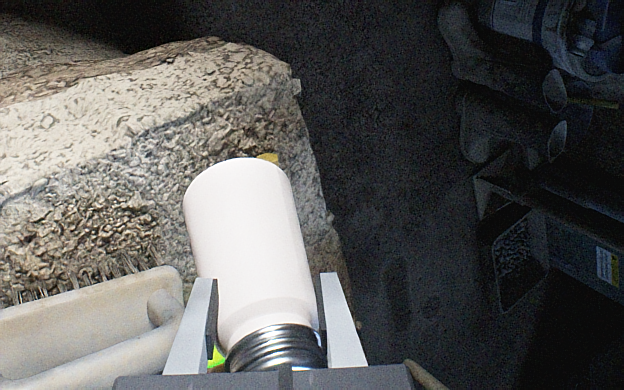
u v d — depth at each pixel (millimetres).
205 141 456
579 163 2295
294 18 1630
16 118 458
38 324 370
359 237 1886
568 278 2551
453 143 2052
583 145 2262
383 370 170
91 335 390
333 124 1758
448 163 2053
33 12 843
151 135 433
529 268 2353
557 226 2248
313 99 1705
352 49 1753
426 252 2068
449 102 2007
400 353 2083
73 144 423
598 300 2567
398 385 165
